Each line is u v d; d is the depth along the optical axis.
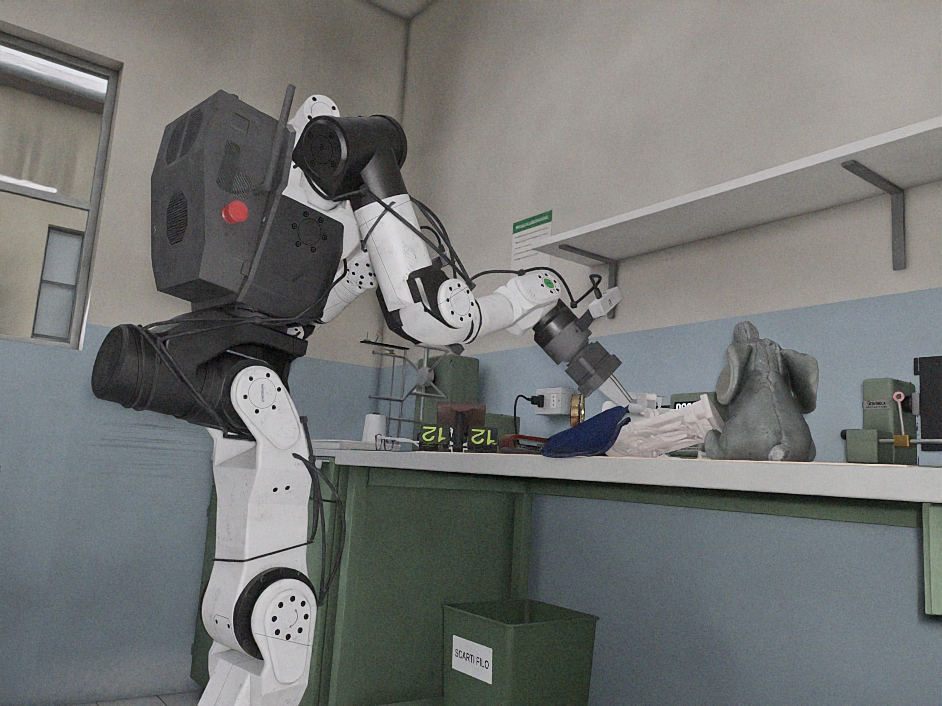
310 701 1.990
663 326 2.126
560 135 2.611
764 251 1.901
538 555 2.397
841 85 1.799
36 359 2.585
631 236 2.071
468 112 3.107
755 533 1.810
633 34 2.393
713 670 1.846
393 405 3.249
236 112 1.160
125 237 2.792
